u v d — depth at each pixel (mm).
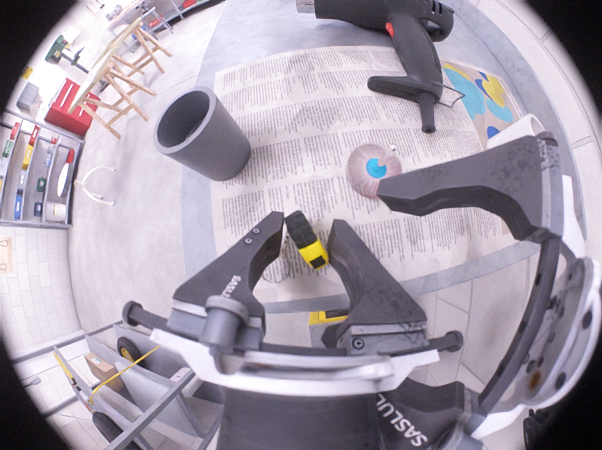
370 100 153
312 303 150
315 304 149
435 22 98
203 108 117
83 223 1334
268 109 162
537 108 98
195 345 55
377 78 131
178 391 557
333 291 148
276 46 168
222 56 176
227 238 159
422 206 77
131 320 57
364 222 148
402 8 98
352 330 64
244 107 165
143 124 1261
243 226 158
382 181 85
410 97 142
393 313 70
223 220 160
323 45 162
